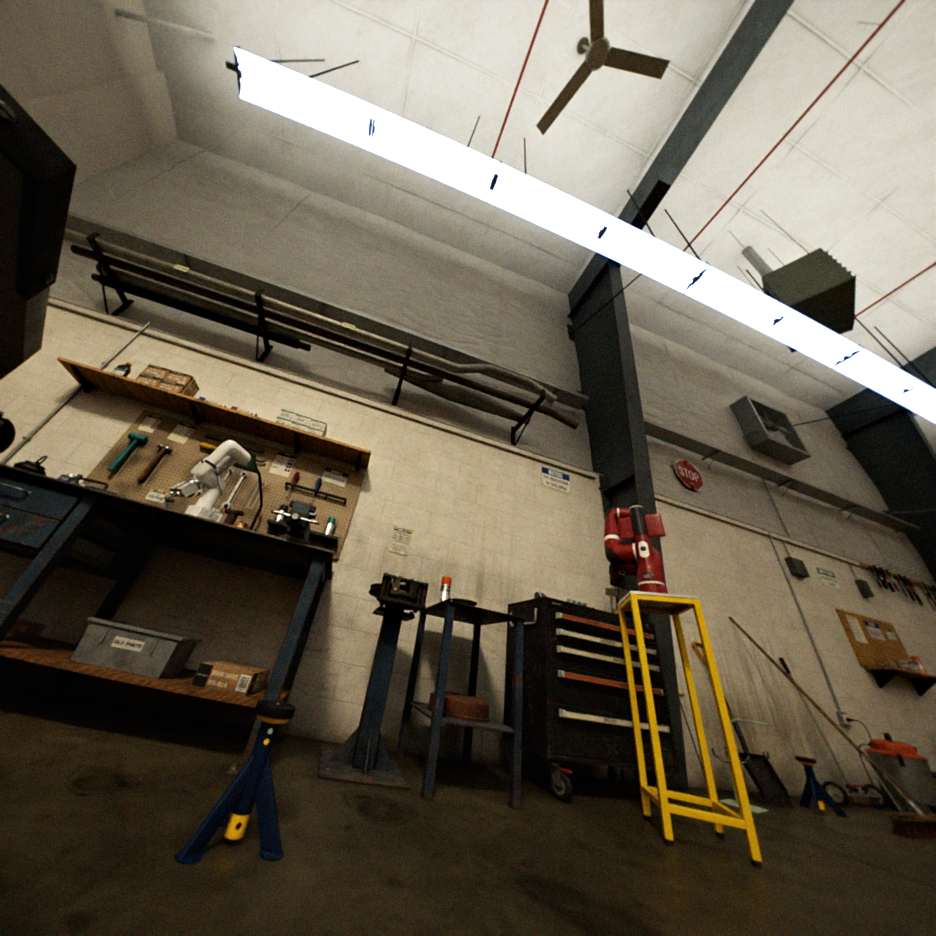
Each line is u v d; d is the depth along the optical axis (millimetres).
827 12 3114
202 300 2857
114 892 532
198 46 3967
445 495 2812
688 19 3323
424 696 2028
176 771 1044
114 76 3711
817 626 3342
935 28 3031
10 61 2799
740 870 1042
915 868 1195
